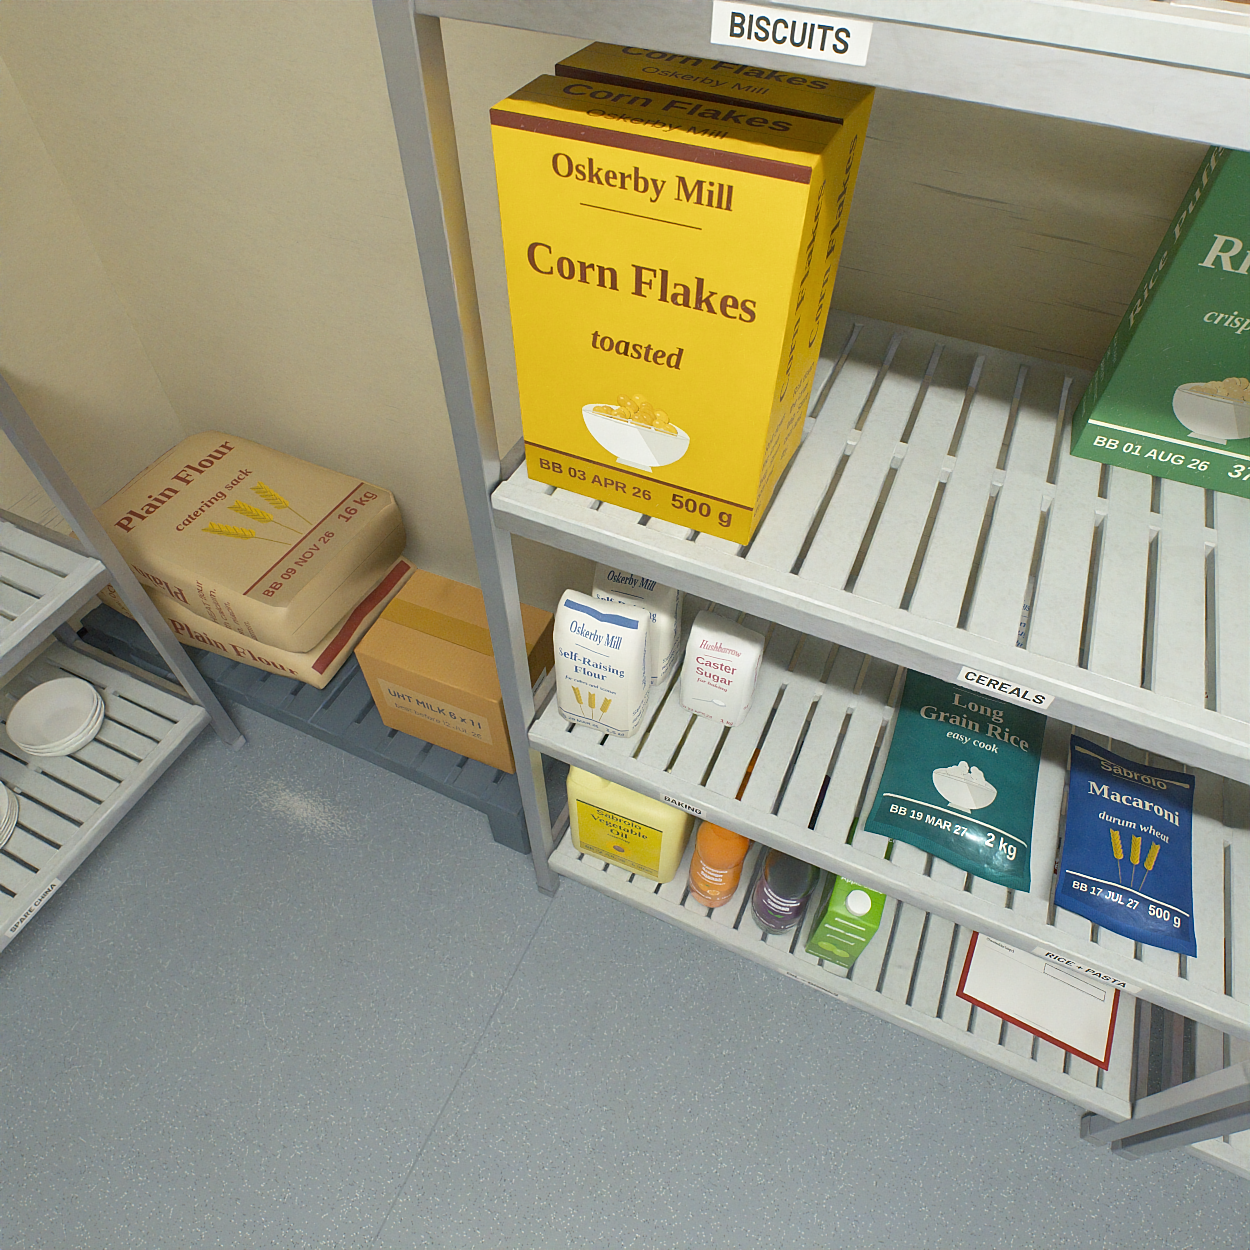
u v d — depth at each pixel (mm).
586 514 731
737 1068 1336
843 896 1155
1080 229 830
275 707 1533
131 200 1376
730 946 1318
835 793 1013
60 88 1262
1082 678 624
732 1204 1218
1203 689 618
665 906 1335
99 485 1681
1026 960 1281
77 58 1206
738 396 600
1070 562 701
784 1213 1211
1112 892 899
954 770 973
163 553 1417
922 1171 1247
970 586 1219
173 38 1113
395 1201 1214
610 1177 1238
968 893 935
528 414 700
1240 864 960
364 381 1459
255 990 1401
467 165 1069
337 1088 1308
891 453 791
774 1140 1271
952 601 671
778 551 704
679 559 702
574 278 584
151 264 1473
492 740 1377
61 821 1411
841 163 549
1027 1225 1204
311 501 1506
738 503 675
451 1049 1348
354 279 1295
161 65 1154
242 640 1491
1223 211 605
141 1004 1382
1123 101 361
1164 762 1047
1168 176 767
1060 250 851
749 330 558
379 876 1533
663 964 1440
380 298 1301
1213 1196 1227
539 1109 1294
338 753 1699
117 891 1506
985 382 869
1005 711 1033
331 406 1549
